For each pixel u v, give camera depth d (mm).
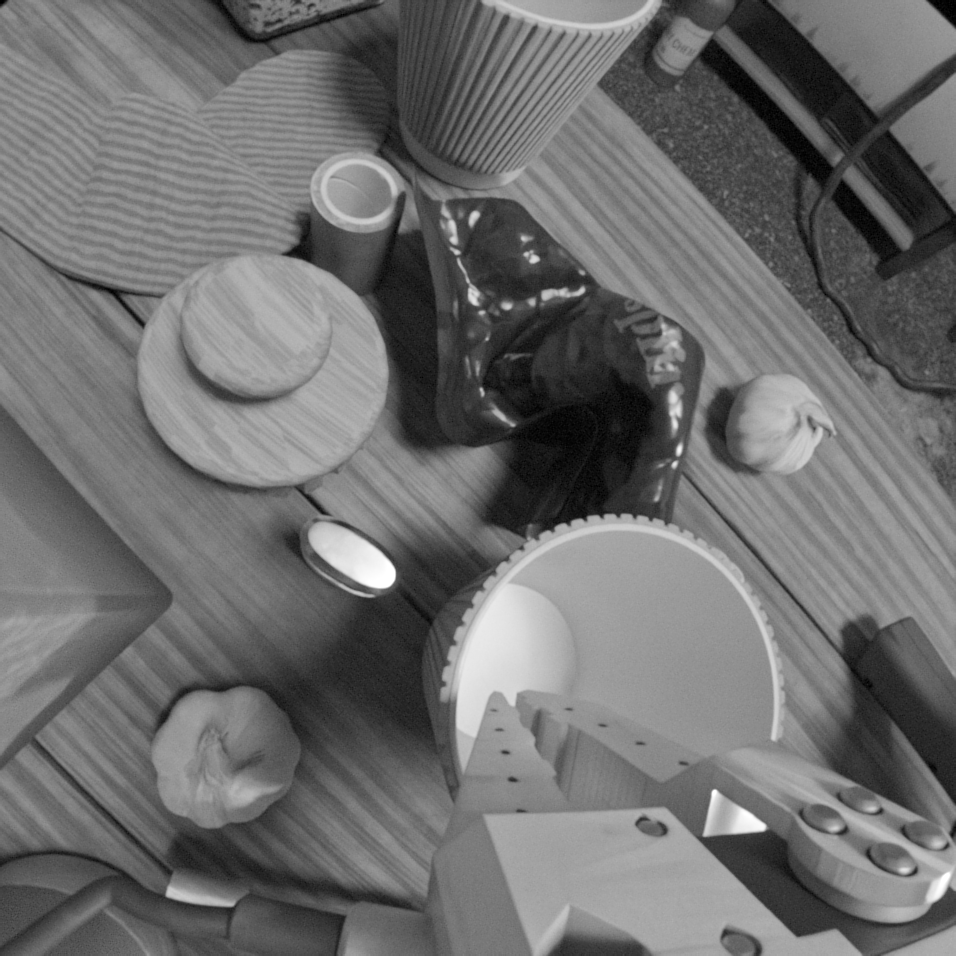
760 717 165
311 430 211
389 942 65
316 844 225
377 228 217
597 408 246
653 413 214
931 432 1515
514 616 257
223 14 270
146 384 201
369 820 232
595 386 232
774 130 1546
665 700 204
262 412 205
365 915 68
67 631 134
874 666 287
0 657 108
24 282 229
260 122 261
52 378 227
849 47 1161
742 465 305
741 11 1444
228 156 237
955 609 333
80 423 227
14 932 141
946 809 310
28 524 136
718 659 182
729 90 1527
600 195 309
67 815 204
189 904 69
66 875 183
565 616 261
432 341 271
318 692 235
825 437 323
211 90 263
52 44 246
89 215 220
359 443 221
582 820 74
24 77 235
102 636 168
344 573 176
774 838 78
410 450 260
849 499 321
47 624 117
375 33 290
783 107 1420
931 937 58
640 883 62
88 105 241
